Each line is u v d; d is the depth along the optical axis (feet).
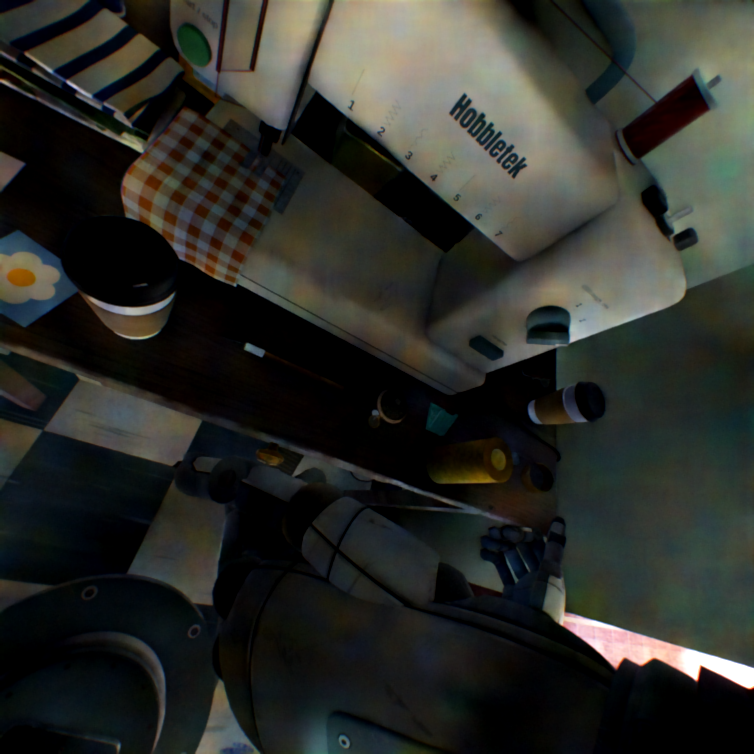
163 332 1.033
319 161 1.231
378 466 1.319
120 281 0.703
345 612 0.263
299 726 0.253
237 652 0.280
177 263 0.795
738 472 1.572
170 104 1.212
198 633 2.627
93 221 0.706
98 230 0.712
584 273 0.860
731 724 0.176
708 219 1.718
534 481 1.816
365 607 0.264
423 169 0.773
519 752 0.201
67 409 2.676
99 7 1.064
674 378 1.958
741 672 7.869
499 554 1.344
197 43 0.625
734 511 1.530
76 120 1.058
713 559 1.522
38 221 0.937
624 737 0.187
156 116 1.125
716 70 1.253
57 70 0.950
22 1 0.950
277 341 1.228
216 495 0.380
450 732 0.212
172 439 3.004
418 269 1.371
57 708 1.963
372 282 1.215
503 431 1.785
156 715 2.174
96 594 2.385
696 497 1.659
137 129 1.084
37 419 2.567
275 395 1.171
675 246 0.891
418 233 1.433
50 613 2.246
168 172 0.909
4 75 0.966
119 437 2.806
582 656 0.232
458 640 0.238
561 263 0.856
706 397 1.793
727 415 1.690
